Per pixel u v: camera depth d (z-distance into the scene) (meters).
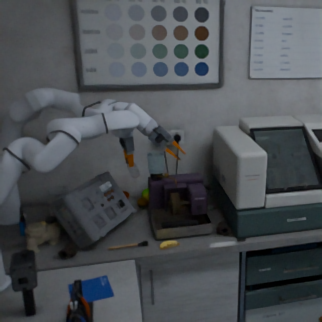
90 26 2.062
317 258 2.222
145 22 2.127
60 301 1.579
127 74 2.186
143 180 2.416
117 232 2.055
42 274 1.726
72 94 1.911
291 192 2.083
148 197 2.344
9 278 1.676
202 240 2.017
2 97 2.067
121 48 2.136
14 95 2.079
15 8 1.958
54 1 1.994
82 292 1.537
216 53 2.281
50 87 2.114
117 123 1.694
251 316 2.254
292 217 2.085
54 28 2.031
